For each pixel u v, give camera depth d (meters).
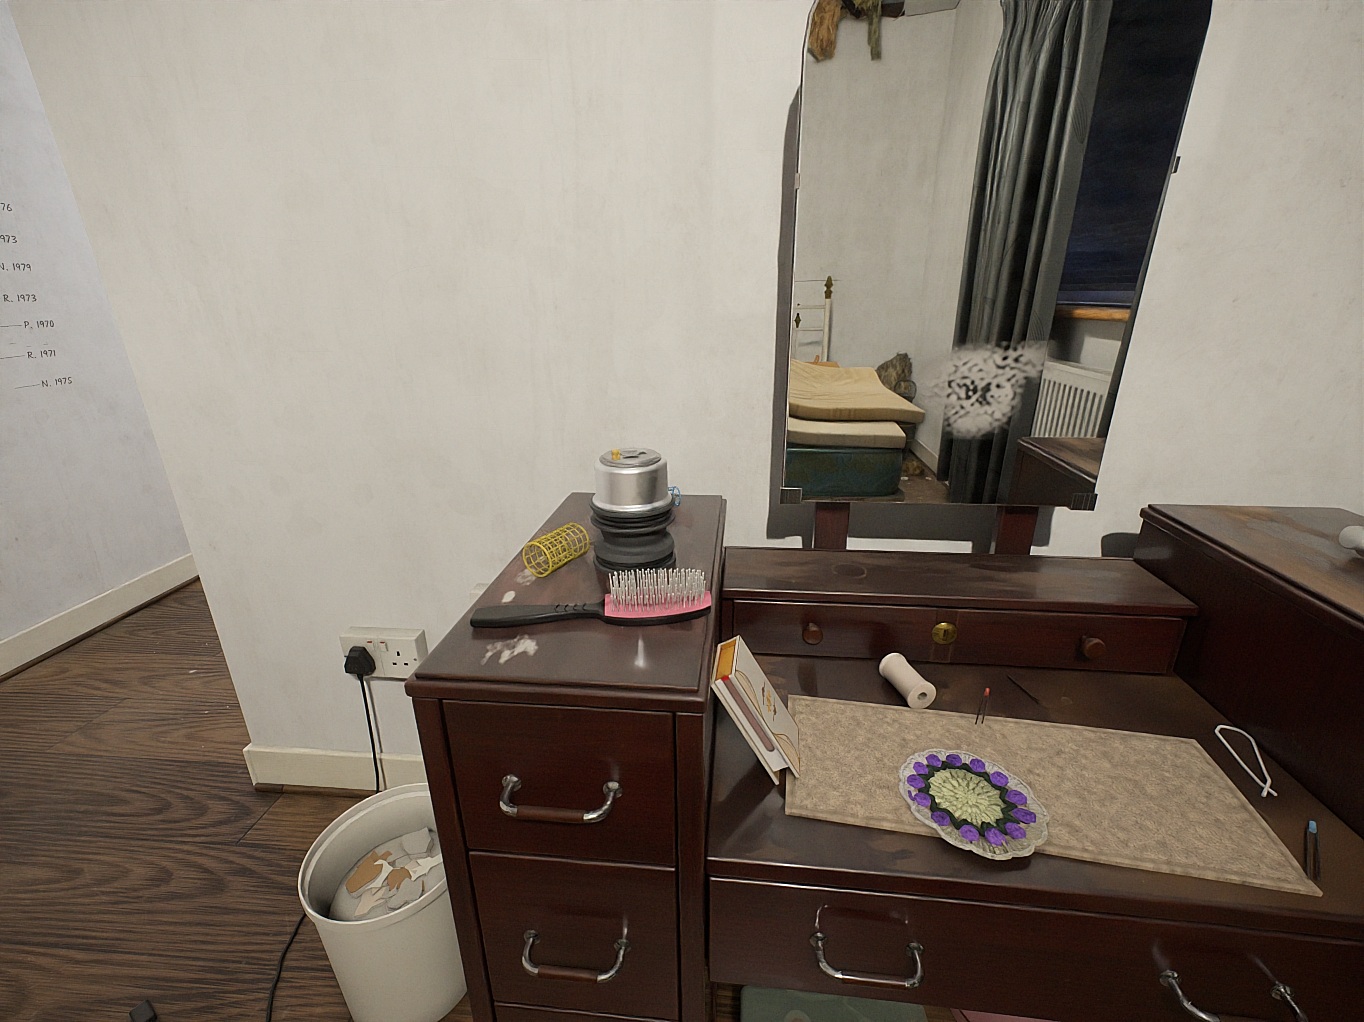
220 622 1.158
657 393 0.919
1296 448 0.851
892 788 0.567
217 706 1.529
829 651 0.772
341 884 0.866
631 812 0.489
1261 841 0.513
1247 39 0.708
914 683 0.672
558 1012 0.585
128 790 1.277
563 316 0.895
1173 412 0.851
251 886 1.064
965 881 0.485
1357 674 0.528
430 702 0.470
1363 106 0.718
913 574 0.787
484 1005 0.590
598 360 0.911
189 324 0.961
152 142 0.874
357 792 1.239
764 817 0.543
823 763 0.598
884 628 0.752
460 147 0.832
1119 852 0.503
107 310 1.911
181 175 0.885
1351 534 0.630
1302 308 0.793
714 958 0.545
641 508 0.594
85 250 1.848
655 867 0.509
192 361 0.982
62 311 1.790
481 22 0.780
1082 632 0.726
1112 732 0.636
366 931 0.749
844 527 0.854
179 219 0.907
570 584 0.603
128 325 0.973
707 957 0.568
